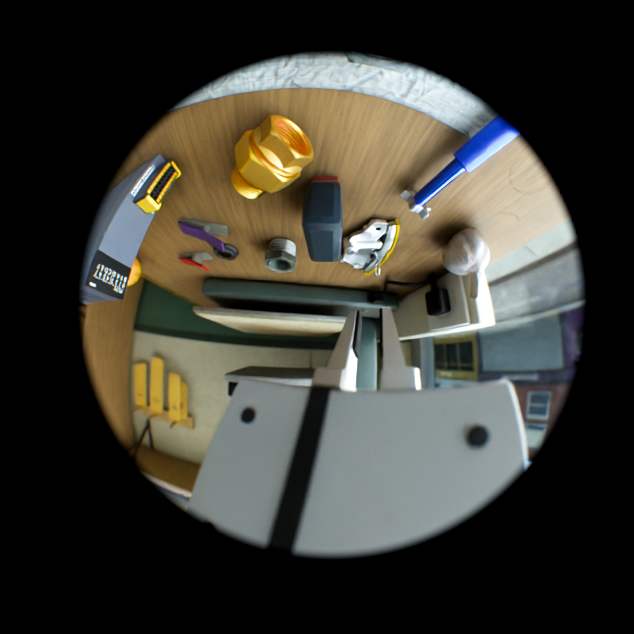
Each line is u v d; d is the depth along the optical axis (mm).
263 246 200
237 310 266
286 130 70
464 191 106
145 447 398
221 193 117
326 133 78
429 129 67
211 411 570
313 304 317
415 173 101
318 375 78
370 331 418
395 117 64
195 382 586
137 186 57
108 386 335
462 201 116
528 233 126
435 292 237
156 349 570
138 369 496
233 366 644
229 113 56
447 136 67
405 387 62
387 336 90
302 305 325
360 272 270
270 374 338
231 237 178
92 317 295
